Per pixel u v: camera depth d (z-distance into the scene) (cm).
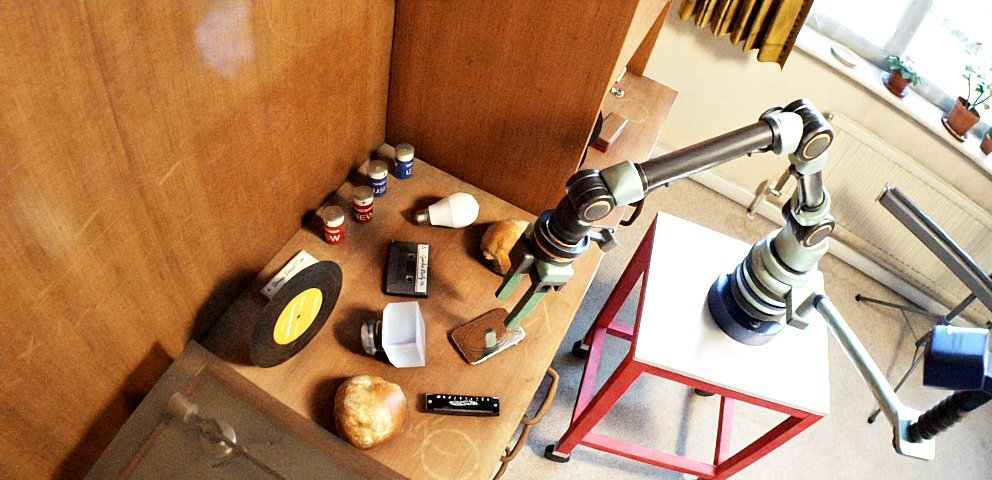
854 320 203.8
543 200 99.9
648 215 216.0
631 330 156.8
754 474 155.9
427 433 74.9
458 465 72.8
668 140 228.9
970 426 179.4
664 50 203.2
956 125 158.5
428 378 80.1
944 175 176.6
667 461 133.6
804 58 179.1
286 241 88.9
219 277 74.2
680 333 105.8
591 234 73.4
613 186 64.6
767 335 103.8
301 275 67.4
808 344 109.8
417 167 105.3
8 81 30.3
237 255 76.5
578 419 129.6
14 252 37.1
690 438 160.8
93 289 49.8
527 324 89.0
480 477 72.3
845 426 171.6
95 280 49.7
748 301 102.7
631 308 187.3
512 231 91.9
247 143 67.4
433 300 88.4
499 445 75.8
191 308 70.2
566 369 168.7
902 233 196.1
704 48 195.3
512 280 80.5
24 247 38.2
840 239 219.5
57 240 42.4
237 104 61.7
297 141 78.6
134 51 42.7
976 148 161.8
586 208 64.5
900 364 193.9
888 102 172.4
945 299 202.3
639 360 101.7
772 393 100.7
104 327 53.5
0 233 34.8
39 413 45.4
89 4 34.9
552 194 98.1
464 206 94.1
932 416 47.1
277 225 84.0
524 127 91.1
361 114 93.3
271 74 65.2
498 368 83.3
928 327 210.5
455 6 80.9
